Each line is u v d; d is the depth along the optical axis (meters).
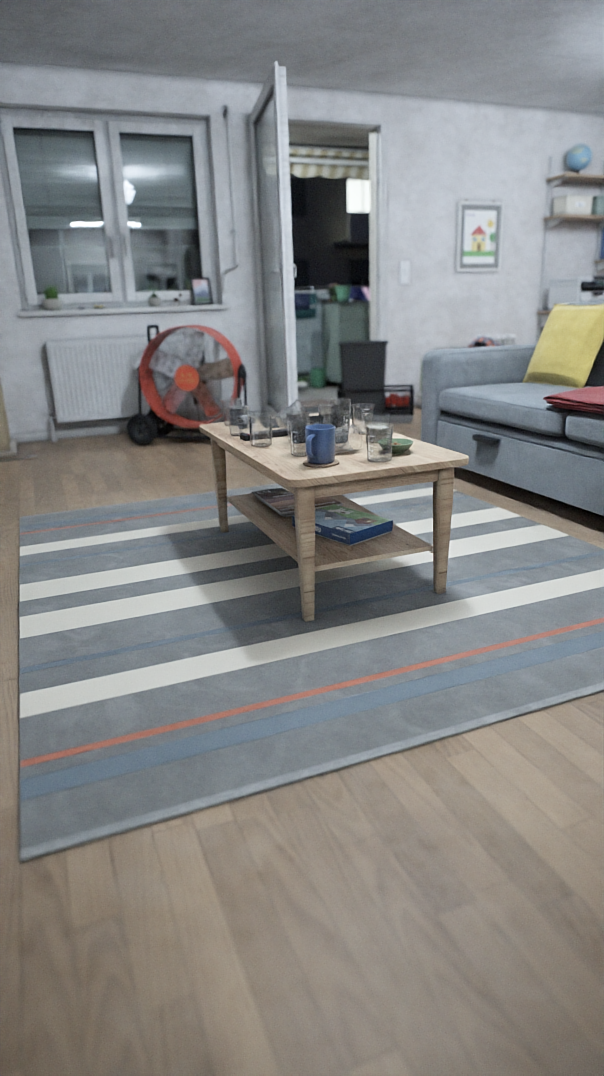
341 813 1.170
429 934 0.938
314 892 1.013
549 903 0.979
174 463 3.921
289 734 1.385
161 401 4.660
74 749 1.359
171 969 0.900
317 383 7.244
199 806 1.191
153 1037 0.815
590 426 2.448
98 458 4.132
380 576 2.174
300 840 1.114
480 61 4.389
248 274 5.020
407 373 5.750
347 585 2.114
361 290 7.230
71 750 1.356
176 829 1.147
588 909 0.967
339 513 2.210
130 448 4.403
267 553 2.413
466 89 4.965
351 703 1.485
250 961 0.908
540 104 5.402
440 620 1.858
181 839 1.124
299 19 3.655
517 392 3.064
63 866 1.076
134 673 1.640
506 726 1.394
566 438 2.718
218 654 1.717
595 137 5.776
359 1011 0.837
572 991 0.851
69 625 1.905
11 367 4.605
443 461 1.842
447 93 5.048
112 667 1.672
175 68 4.330
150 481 3.523
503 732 1.375
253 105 4.699
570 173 5.509
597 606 1.909
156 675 1.627
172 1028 0.824
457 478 3.368
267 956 0.914
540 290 6.009
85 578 2.242
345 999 0.853
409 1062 0.778
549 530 2.549
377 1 3.466
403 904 0.987
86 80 4.290
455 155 5.354
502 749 1.322
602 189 5.940
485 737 1.361
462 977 0.875
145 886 1.034
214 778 1.262
